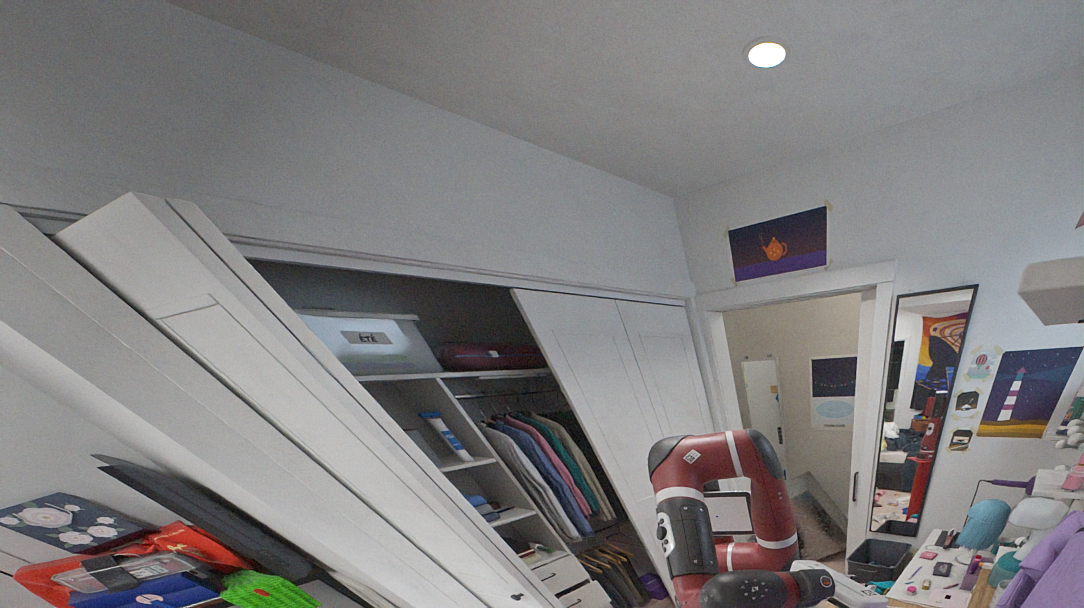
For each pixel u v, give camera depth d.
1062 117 1.006
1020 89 1.002
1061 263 0.235
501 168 1.084
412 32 0.748
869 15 0.773
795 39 0.819
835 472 3.180
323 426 0.860
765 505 0.756
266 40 0.745
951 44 0.858
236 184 0.774
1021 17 0.800
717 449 0.628
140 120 0.680
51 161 0.636
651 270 1.556
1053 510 0.716
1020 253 1.221
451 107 0.954
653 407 1.833
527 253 1.190
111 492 1.512
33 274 0.655
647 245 1.506
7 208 0.617
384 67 0.824
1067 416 1.345
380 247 0.945
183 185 0.731
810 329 2.442
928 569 1.672
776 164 1.314
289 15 0.699
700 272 1.680
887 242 1.339
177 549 1.474
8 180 0.610
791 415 2.962
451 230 1.047
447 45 0.781
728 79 0.920
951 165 1.148
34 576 1.343
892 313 1.487
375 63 0.813
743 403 3.069
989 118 1.056
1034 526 0.747
